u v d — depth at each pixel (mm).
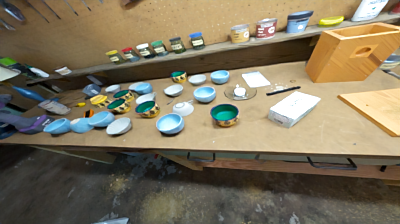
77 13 567
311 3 461
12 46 758
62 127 543
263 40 506
